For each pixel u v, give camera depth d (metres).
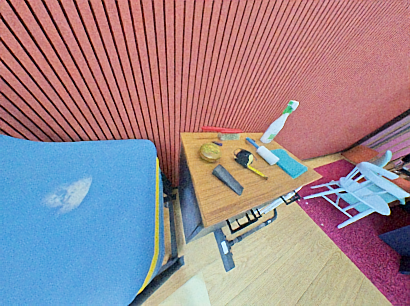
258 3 0.306
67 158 0.278
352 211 1.456
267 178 0.388
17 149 0.253
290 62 0.475
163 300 0.599
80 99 0.320
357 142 2.804
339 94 0.807
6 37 0.215
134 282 0.151
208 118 0.538
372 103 1.178
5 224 0.170
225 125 0.617
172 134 0.531
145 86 0.358
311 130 1.121
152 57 0.310
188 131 0.553
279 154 0.553
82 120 0.359
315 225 1.178
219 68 0.392
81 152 0.299
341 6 0.386
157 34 0.282
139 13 0.249
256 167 0.444
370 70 0.726
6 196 0.197
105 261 0.158
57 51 0.251
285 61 0.463
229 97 0.494
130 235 0.187
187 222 0.571
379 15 0.462
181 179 0.678
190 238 0.525
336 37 0.466
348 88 0.791
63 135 0.371
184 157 0.492
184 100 0.431
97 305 0.130
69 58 0.260
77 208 0.203
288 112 0.537
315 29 0.412
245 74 0.442
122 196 0.233
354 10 0.412
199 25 0.297
